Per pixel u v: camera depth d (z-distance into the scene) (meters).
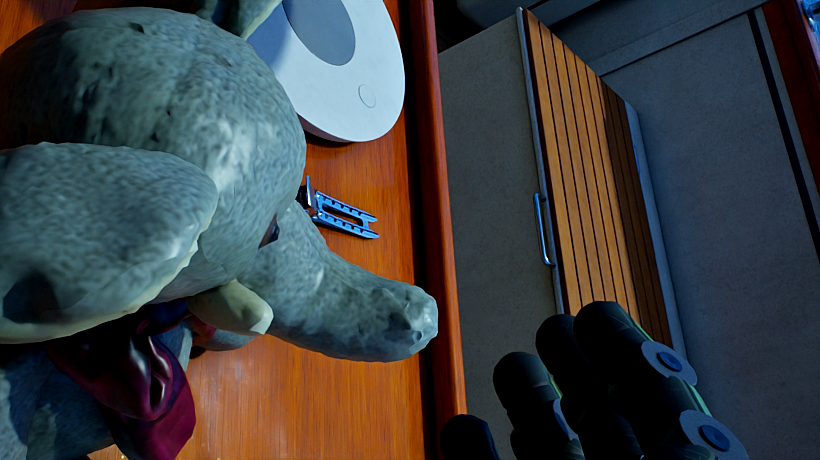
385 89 0.628
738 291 1.902
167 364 0.274
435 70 0.690
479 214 1.725
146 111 0.211
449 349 0.581
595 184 1.803
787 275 1.845
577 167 1.752
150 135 0.210
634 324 0.171
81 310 0.165
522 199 1.667
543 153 1.658
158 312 0.271
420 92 0.681
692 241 2.010
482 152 1.774
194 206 0.182
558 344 0.194
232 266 0.236
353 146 0.602
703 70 2.139
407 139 0.664
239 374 0.450
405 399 0.557
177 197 0.182
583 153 1.806
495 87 1.810
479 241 1.702
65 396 0.285
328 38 0.589
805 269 1.825
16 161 0.181
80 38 0.221
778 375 1.790
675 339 1.896
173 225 0.175
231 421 0.436
